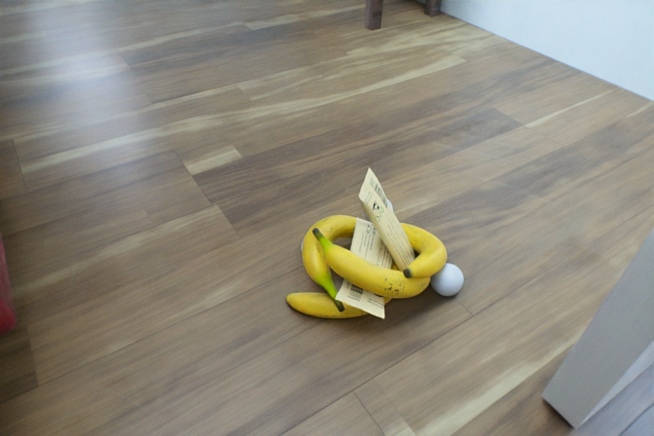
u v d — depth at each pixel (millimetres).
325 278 560
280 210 740
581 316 596
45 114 949
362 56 1194
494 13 1308
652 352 436
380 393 513
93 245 675
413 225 719
